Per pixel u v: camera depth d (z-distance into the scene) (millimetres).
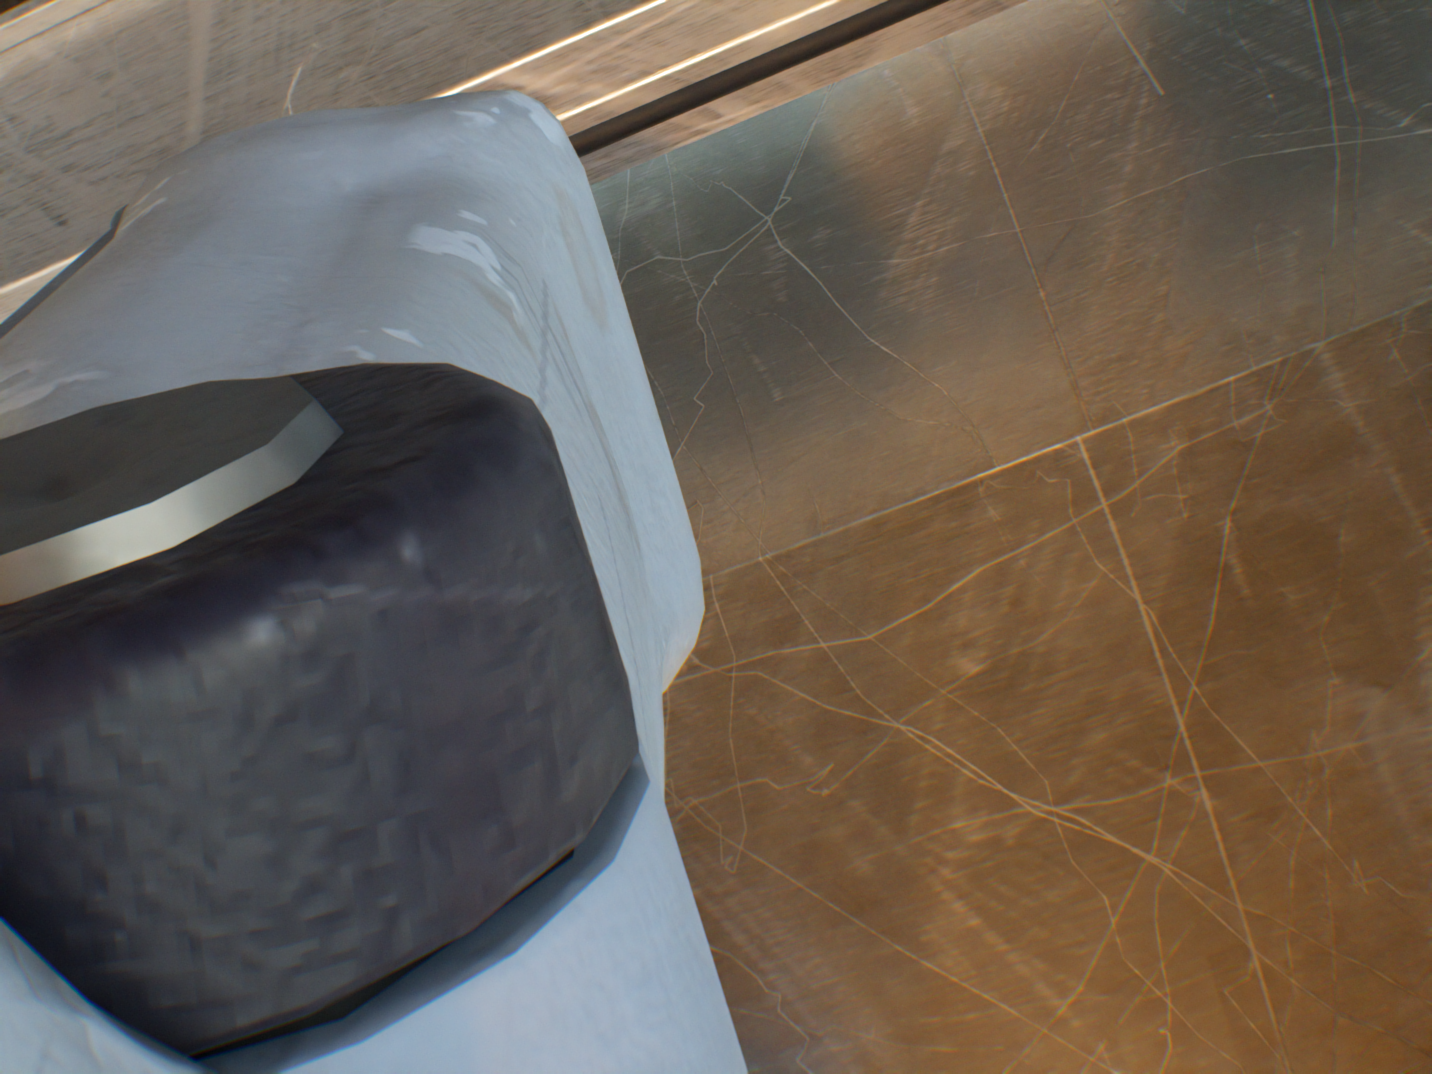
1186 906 306
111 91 361
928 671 335
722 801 339
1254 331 364
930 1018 314
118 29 366
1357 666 310
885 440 382
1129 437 337
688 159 420
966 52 406
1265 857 305
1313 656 313
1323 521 321
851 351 392
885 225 399
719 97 347
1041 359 377
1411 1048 287
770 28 337
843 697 338
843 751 335
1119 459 337
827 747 336
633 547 51
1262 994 297
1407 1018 288
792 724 340
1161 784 315
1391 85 372
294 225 52
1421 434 320
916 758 330
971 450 376
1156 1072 299
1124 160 386
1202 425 334
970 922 317
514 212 57
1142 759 317
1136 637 325
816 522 381
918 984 316
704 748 344
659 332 408
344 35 346
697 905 334
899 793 329
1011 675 330
